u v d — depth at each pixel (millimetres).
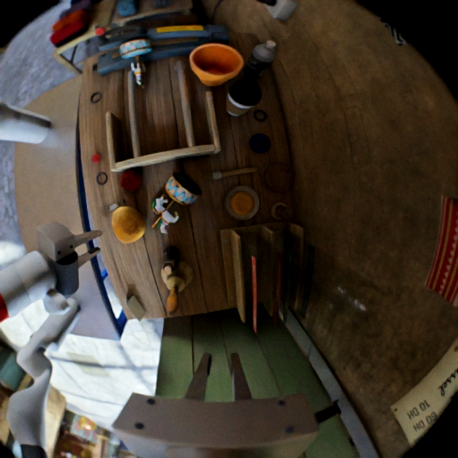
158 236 444
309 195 379
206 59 262
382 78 77
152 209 421
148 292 492
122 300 495
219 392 354
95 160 341
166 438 63
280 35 194
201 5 446
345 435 141
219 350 494
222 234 449
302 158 365
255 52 213
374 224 205
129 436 62
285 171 385
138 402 94
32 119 238
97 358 1663
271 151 397
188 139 338
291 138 387
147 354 1650
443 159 52
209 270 485
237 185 420
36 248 444
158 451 62
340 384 258
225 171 395
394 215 161
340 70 137
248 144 389
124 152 368
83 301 523
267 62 232
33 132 270
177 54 274
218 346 510
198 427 75
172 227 440
